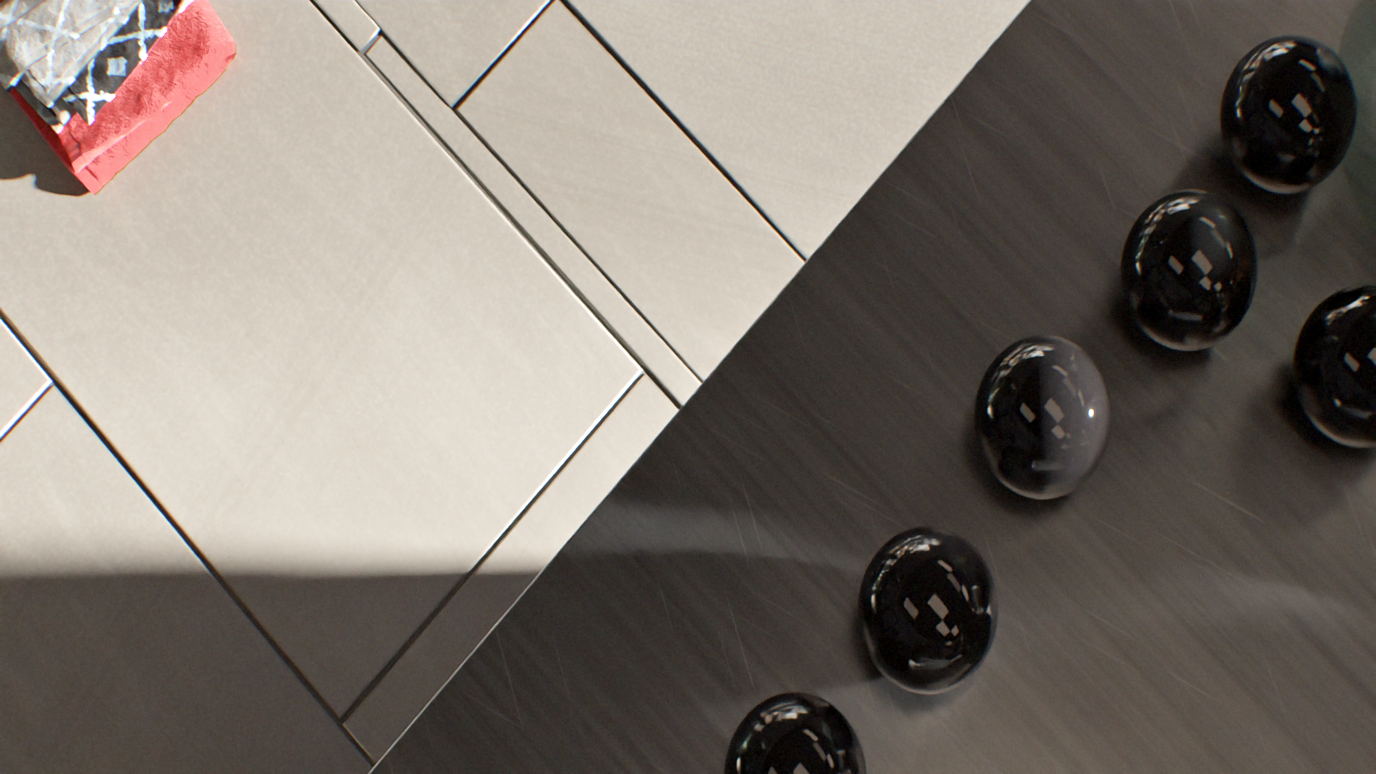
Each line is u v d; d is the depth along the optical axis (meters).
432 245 1.544
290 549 1.488
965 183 0.563
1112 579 0.536
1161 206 0.531
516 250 1.544
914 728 0.527
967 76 0.570
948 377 0.549
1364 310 0.520
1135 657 0.531
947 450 0.545
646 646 0.532
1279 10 0.576
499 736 0.526
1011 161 0.564
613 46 1.584
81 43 1.552
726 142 1.566
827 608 0.534
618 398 1.518
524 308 1.533
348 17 1.589
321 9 1.593
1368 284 0.530
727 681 0.530
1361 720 0.528
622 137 1.566
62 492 1.498
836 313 0.554
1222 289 0.523
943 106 0.568
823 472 0.543
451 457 1.505
